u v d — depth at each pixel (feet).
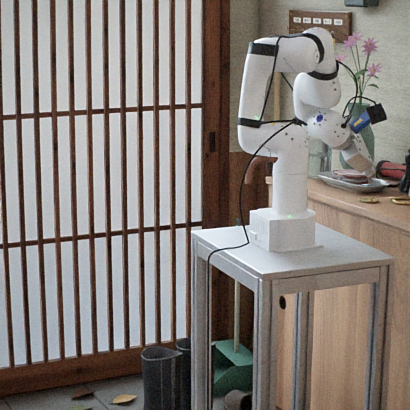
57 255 10.823
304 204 7.347
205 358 8.032
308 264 6.906
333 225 8.362
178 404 9.295
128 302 11.346
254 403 6.976
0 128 10.241
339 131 7.779
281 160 7.250
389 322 7.188
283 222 7.201
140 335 11.543
